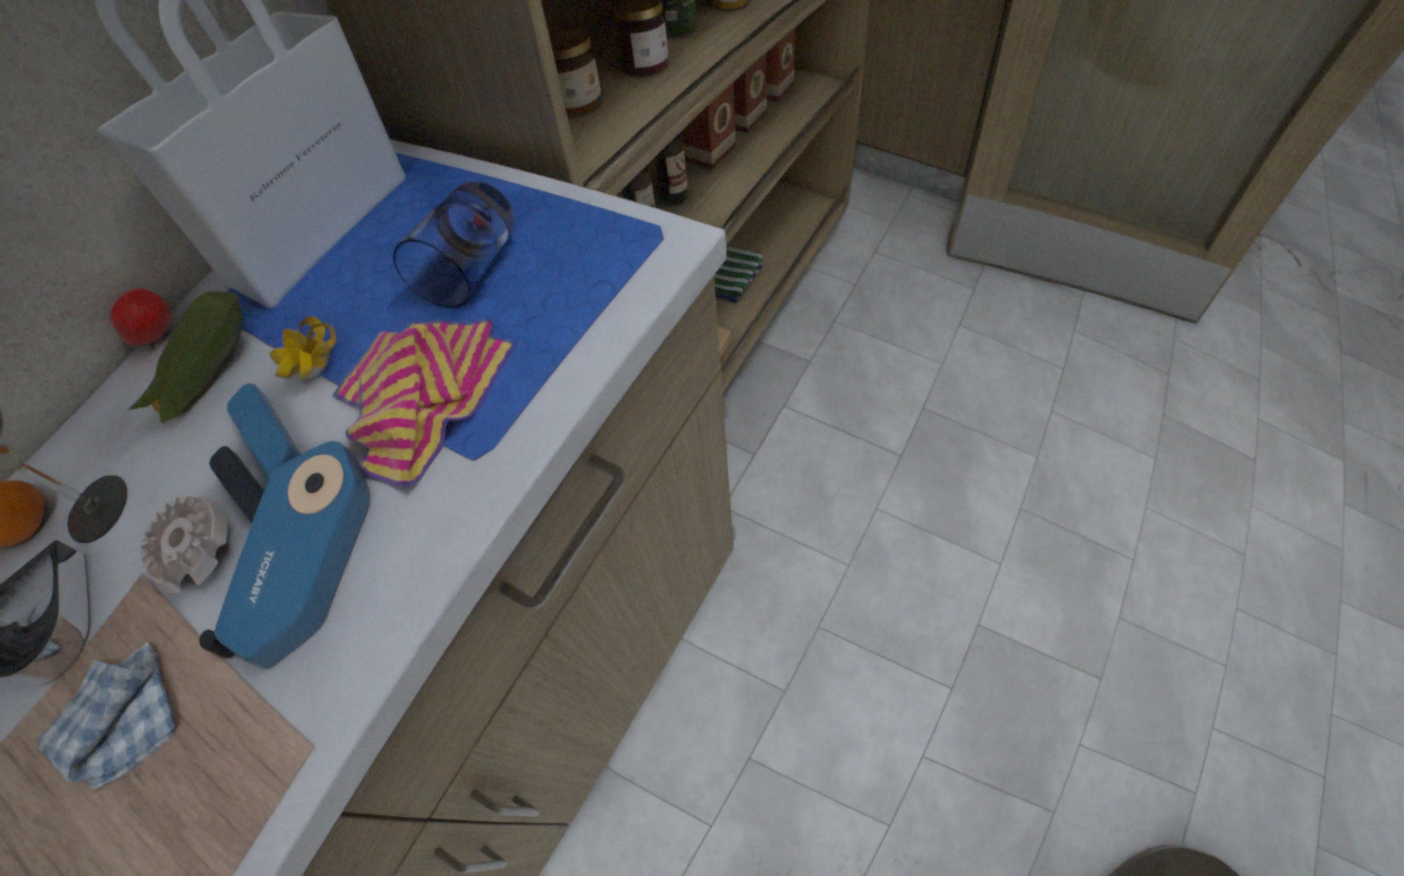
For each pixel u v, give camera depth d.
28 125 0.456
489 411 0.541
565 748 0.896
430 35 0.622
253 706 0.422
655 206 1.277
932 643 1.339
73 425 0.567
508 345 0.571
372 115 0.624
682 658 1.349
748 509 1.506
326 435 0.540
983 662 1.312
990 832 1.143
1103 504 1.469
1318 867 1.035
